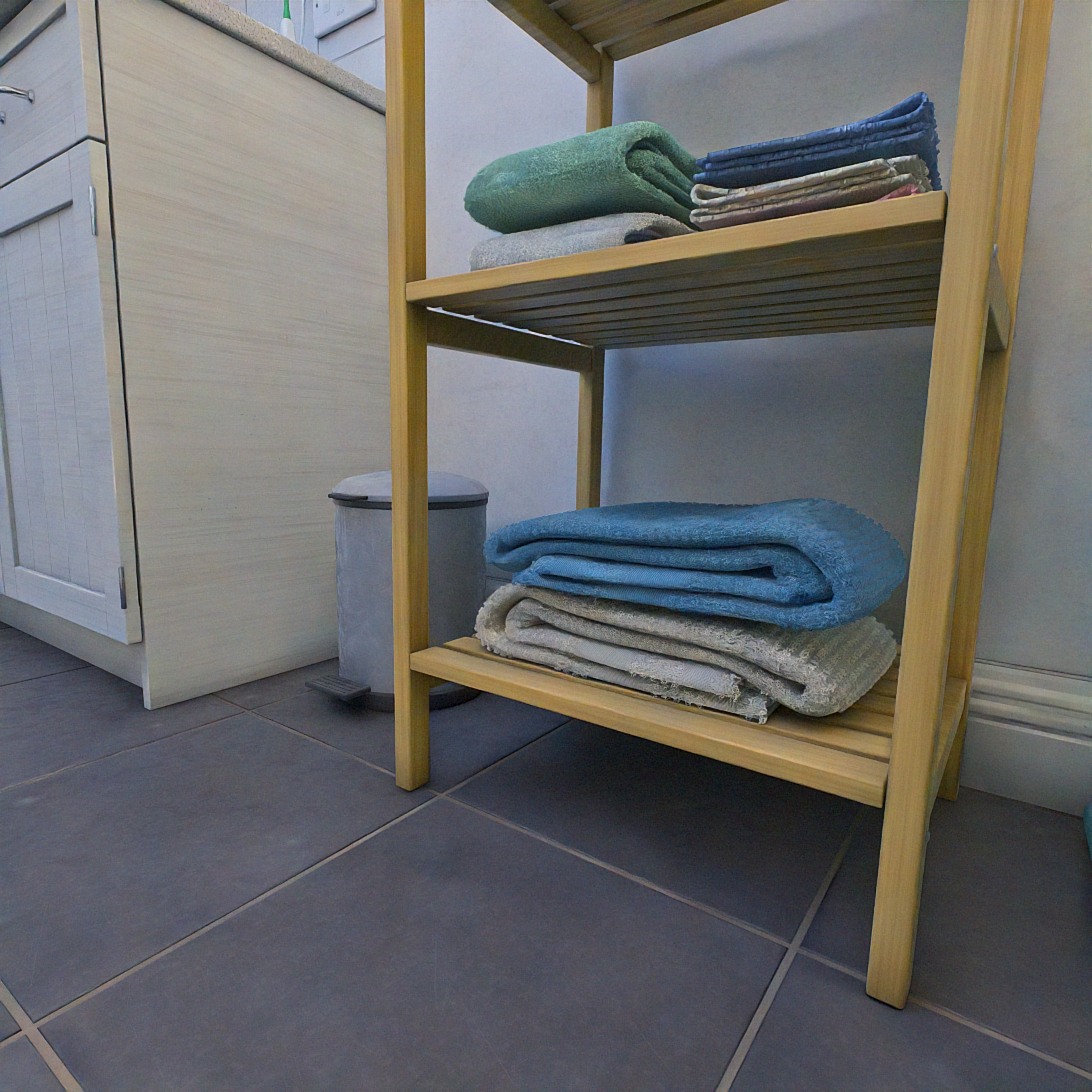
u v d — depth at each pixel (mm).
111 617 831
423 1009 408
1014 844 592
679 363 837
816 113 717
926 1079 369
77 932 465
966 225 349
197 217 825
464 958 449
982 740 679
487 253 574
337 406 1017
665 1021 403
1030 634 659
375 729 802
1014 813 643
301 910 491
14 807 619
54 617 1076
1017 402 645
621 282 513
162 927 471
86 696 886
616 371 889
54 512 916
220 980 426
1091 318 607
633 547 548
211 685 903
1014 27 329
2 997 412
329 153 961
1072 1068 378
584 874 539
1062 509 634
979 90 339
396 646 645
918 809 394
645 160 511
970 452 371
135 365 787
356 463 1056
